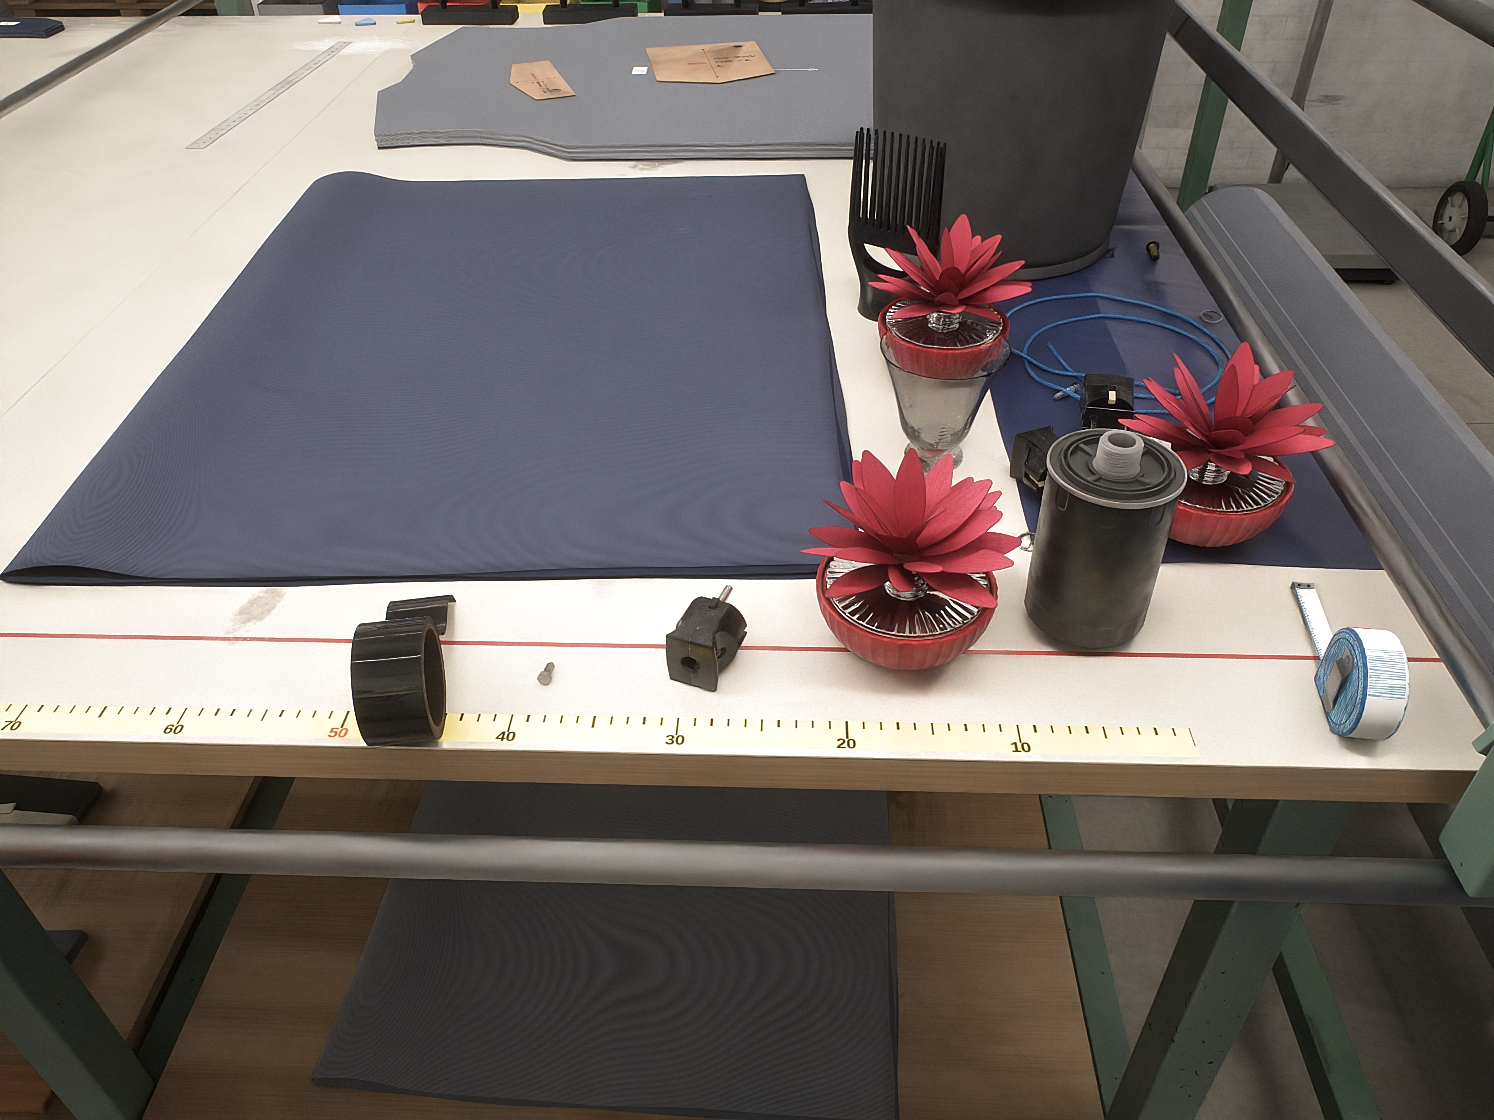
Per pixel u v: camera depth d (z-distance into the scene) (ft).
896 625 2.138
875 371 3.229
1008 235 3.542
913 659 2.139
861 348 3.336
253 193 4.389
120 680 2.297
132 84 5.555
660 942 4.139
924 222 3.262
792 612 2.426
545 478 2.810
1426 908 4.985
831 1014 3.909
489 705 2.225
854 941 4.129
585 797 4.669
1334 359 5.032
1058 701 2.209
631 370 3.226
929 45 3.274
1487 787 1.876
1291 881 1.978
